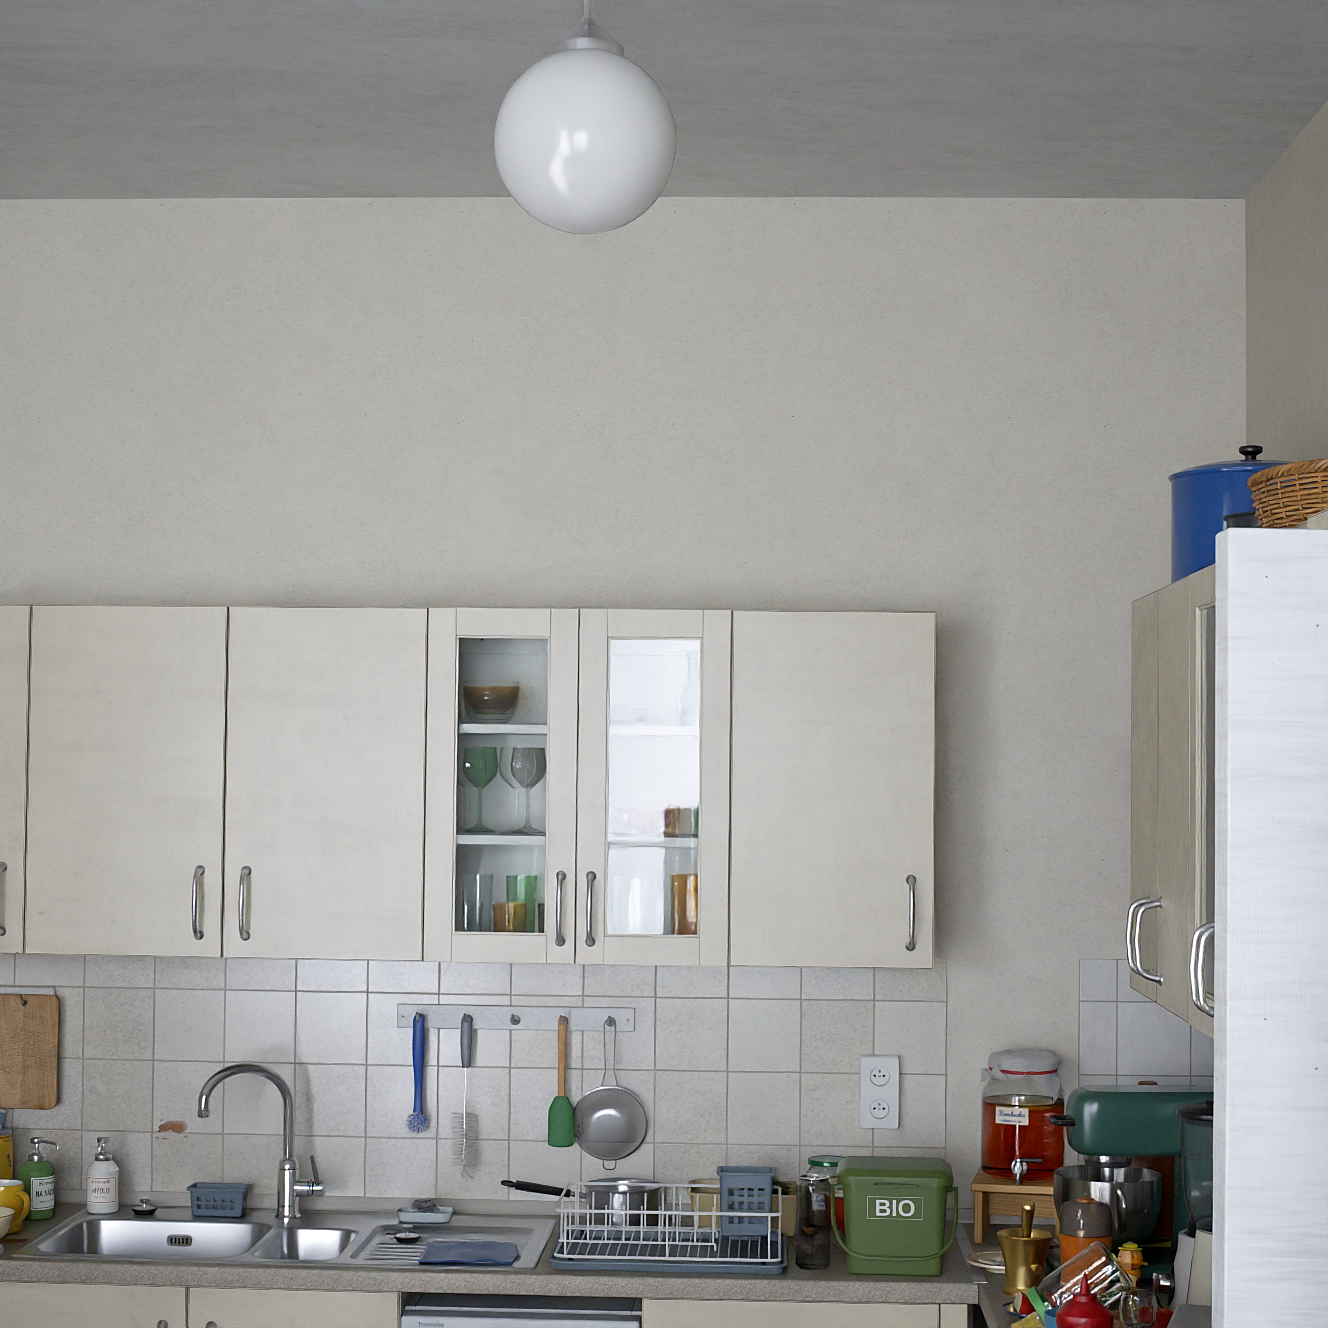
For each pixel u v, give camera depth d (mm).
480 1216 4876
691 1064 4934
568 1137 4893
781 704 4624
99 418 5058
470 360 5026
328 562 5022
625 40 3930
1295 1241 1583
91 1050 4994
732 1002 4935
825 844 4609
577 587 4995
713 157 4687
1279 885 1594
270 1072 4806
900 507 4970
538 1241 4633
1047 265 4978
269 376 5045
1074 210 4980
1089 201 4979
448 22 3842
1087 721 4933
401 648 4664
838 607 4967
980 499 4963
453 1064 4957
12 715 4695
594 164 3100
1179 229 4968
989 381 4973
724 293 5007
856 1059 4918
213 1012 4985
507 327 5025
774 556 4978
